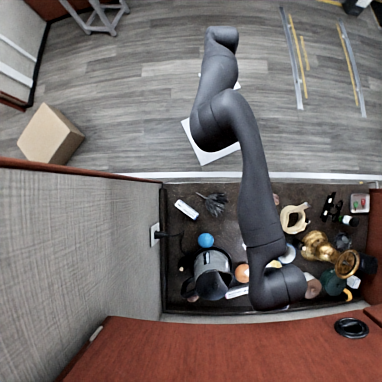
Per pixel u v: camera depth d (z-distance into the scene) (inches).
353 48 63.40
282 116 68.14
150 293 28.00
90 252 13.35
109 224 16.50
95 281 13.68
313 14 64.54
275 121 68.45
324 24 64.29
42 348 7.42
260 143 13.17
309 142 67.46
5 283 6.23
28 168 7.95
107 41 73.45
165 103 71.89
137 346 10.48
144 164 73.17
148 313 26.44
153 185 30.91
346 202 33.31
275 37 67.02
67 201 11.02
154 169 72.89
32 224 8.19
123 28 72.66
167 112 71.92
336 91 65.47
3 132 79.77
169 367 8.89
